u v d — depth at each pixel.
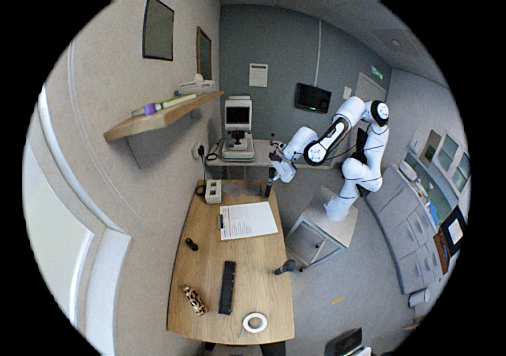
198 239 0.578
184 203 0.681
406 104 0.643
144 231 0.324
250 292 0.403
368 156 0.416
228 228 0.631
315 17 0.491
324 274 0.953
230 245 0.568
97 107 0.114
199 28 0.381
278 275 0.458
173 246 0.508
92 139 0.126
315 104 1.438
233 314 0.325
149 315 0.187
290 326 0.269
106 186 0.184
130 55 0.130
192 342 0.317
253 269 0.483
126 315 0.103
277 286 0.420
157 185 0.425
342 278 0.869
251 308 0.348
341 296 0.715
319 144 0.427
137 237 0.284
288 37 0.842
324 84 1.259
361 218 1.432
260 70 1.215
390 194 1.085
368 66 0.798
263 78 1.293
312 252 1.164
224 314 0.322
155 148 0.398
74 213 0.112
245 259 0.518
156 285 0.304
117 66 0.112
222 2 0.407
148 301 0.223
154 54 0.218
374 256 0.942
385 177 1.197
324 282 0.886
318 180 2.072
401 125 0.922
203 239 0.580
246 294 0.396
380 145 0.347
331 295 0.758
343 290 0.760
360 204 1.640
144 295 0.220
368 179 0.425
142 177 0.335
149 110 0.173
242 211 0.714
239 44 0.960
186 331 0.230
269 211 0.718
